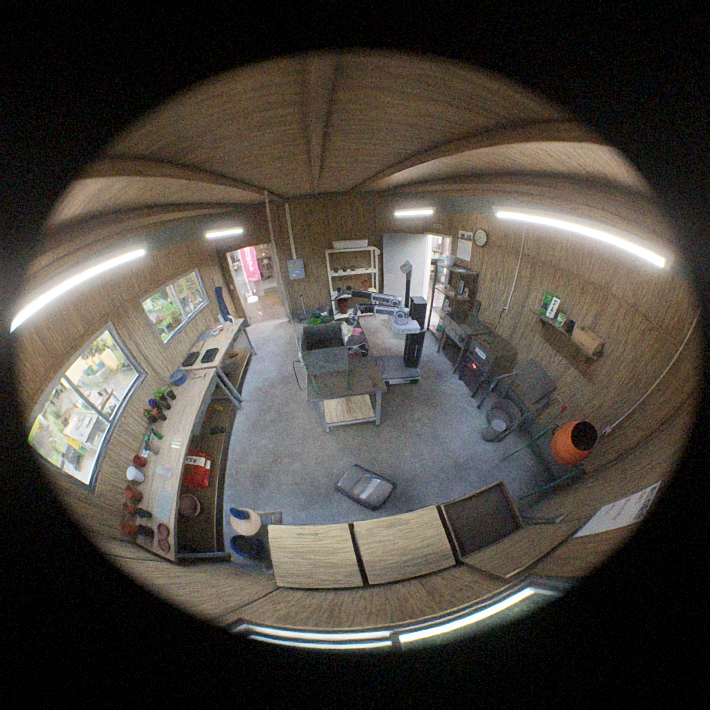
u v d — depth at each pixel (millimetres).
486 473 1612
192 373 1985
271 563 730
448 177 1220
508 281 2020
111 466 595
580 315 1141
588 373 1106
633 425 512
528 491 1269
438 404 2511
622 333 707
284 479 1735
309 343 1804
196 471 1350
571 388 1314
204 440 1875
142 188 319
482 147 331
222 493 1475
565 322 1340
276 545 704
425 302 2130
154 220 1008
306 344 1764
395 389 2789
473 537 710
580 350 1196
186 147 215
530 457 1617
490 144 292
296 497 1565
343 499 1564
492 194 1359
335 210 3186
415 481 1685
